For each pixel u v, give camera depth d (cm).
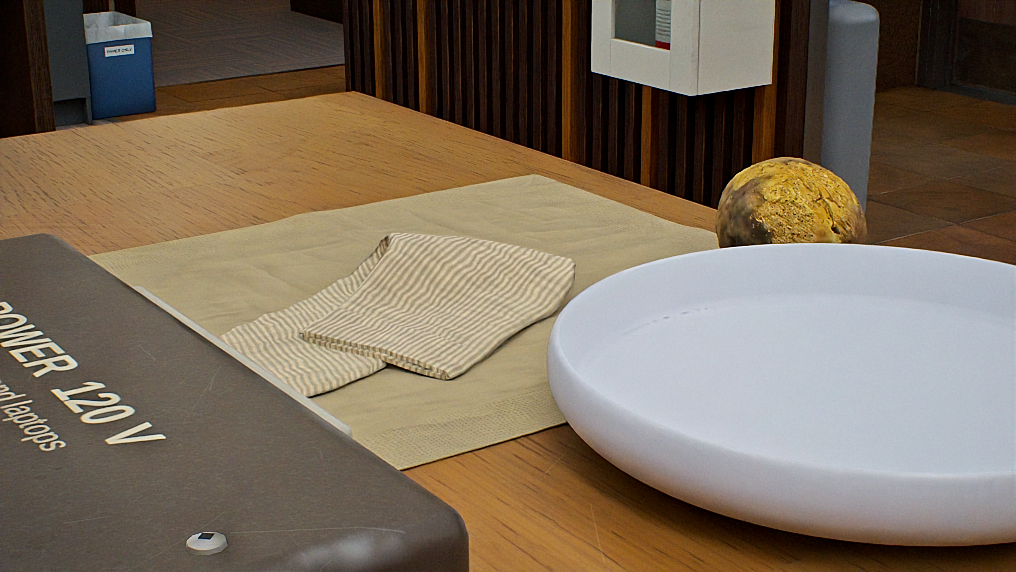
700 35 275.5
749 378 51.6
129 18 542.9
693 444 42.2
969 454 46.1
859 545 43.0
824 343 54.6
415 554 27.3
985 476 40.1
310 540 26.7
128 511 27.8
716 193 306.4
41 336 36.4
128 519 27.5
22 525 27.3
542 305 60.1
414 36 391.2
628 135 326.1
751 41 282.5
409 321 58.1
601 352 53.6
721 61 279.8
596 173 81.7
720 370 52.2
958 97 549.6
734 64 281.7
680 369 52.3
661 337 55.1
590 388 45.5
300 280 65.0
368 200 77.0
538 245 69.2
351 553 26.7
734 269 58.0
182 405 32.4
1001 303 56.2
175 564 26.0
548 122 349.0
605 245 68.4
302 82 584.9
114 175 82.1
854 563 42.0
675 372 52.1
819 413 48.9
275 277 65.4
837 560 42.2
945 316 57.1
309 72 603.5
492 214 74.0
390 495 28.3
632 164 326.8
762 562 42.1
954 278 57.2
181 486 28.8
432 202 76.1
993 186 435.8
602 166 336.4
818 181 61.5
